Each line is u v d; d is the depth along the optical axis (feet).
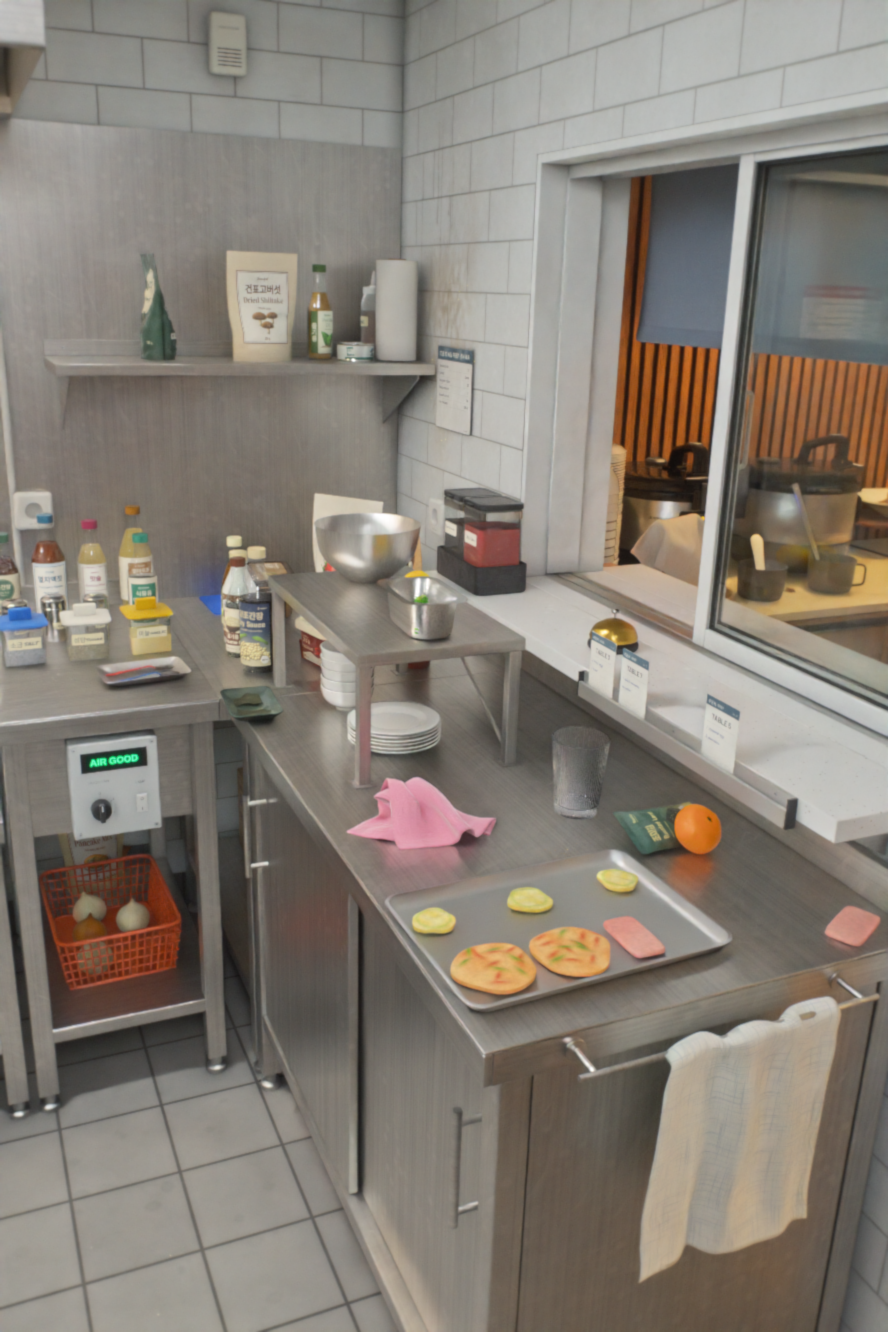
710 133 5.422
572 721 6.816
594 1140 4.229
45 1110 7.497
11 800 6.768
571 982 4.133
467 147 7.791
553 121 6.707
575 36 6.390
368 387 9.306
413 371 8.526
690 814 5.193
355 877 4.982
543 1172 4.173
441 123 8.135
